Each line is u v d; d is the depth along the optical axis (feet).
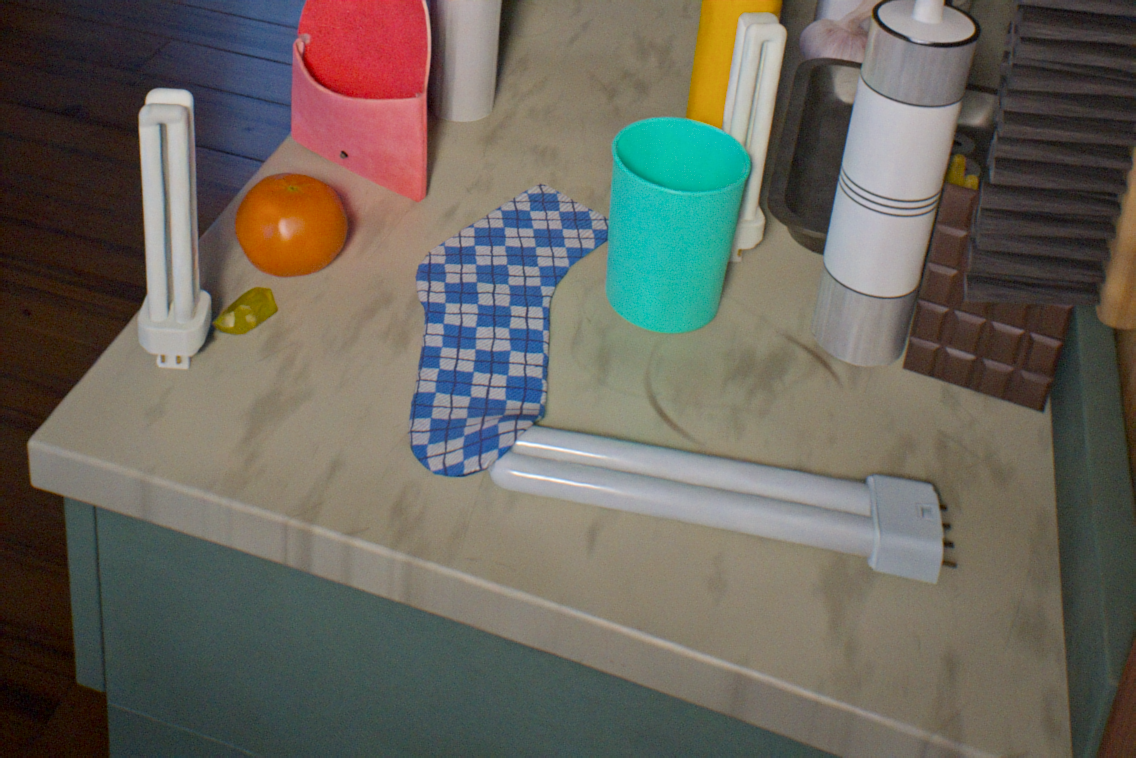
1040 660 2.112
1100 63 2.044
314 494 2.290
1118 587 1.984
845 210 2.523
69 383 6.678
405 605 2.283
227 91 8.984
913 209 2.461
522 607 2.152
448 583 2.183
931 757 2.008
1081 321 2.463
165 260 2.414
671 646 2.089
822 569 2.220
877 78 2.392
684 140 2.722
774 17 2.651
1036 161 2.185
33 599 5.663
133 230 7.695
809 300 2.776
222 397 2.466
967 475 2.409
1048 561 2.267
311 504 2.272
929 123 2.382
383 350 2.586
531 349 2.588
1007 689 2.067
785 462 2.405
